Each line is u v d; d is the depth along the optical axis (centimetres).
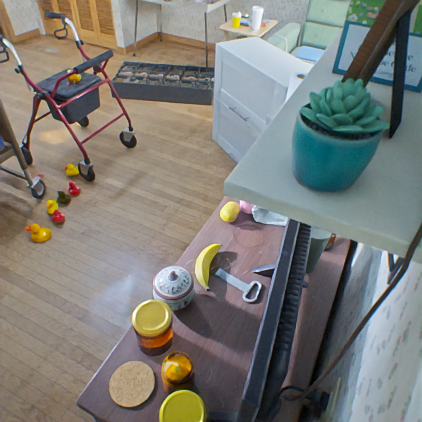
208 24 428.1
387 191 37.1
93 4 402.9
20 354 162.7
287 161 40.1
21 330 171.0
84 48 431.1
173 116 324.0
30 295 185.0
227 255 107.1
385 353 39.8
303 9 373.0
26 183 248.2
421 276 37.2
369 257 78.7
